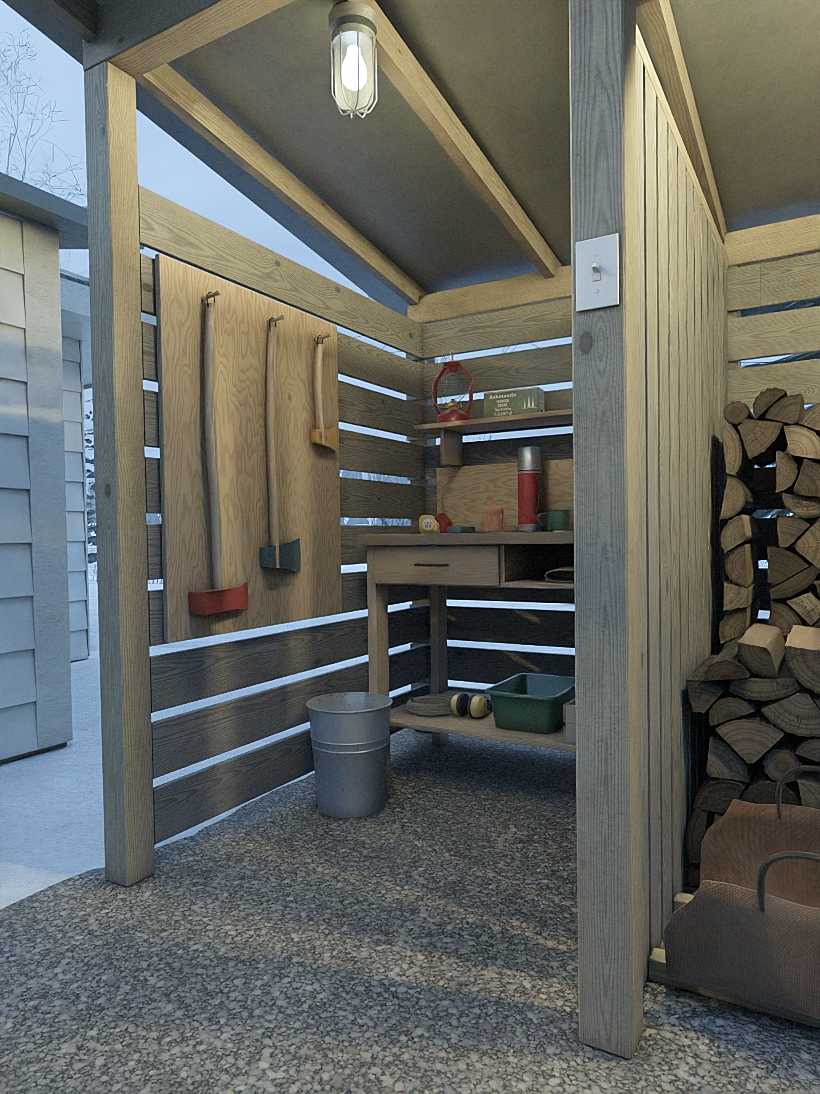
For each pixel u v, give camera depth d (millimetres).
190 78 2092
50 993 1421
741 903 1247
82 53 2027
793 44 1838
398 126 2229
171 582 1936
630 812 1206
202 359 2031
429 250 2922
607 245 1185
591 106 1197
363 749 2260
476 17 1823
